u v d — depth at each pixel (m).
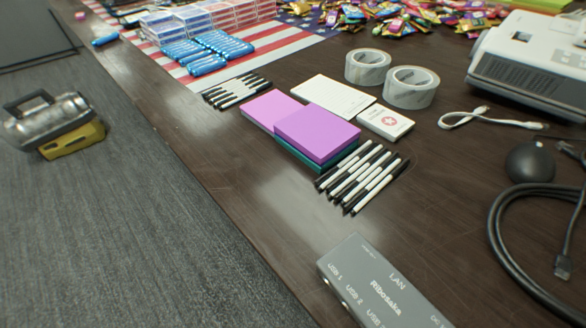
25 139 1.617
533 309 0.278
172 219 1.429
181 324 1.069
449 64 0.680
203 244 1.317
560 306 0.262
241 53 0.749
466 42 0.775
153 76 0.693
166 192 1.565
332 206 0.380
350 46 0.785
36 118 1.626
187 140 0.499
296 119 0.468
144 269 1.237
